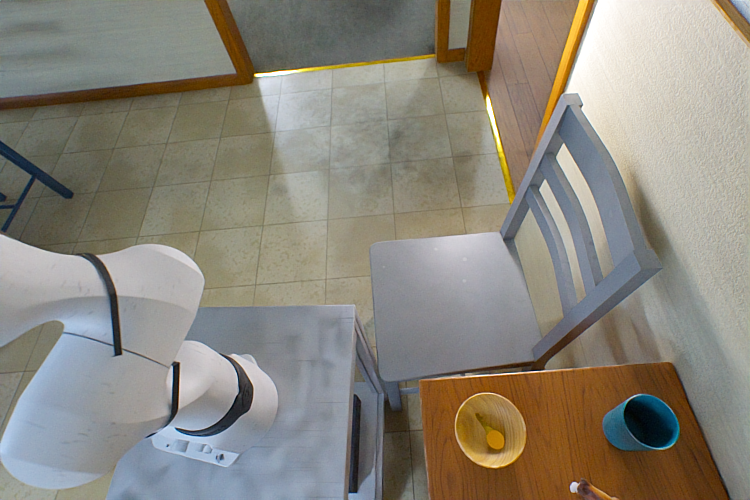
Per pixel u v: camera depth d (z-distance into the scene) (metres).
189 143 2.245
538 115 2.116
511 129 2.084
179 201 2.039
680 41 0.622
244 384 0.626
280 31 2.711
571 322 0.852
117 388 0.395
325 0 2.854
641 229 0.764
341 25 2.683
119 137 2.322
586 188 0.977
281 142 2.183
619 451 0.638
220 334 0.807
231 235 1.905
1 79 2.378
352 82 2.380
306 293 1.719
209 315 0.830
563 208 0.899
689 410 0.658
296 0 2.888
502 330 1.102
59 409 0.369
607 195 0.737
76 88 2.445
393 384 1.113
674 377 0.685
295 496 0.654
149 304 0.425
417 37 2.544
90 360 0.391
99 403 0.384
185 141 2.256
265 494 0.660
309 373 0.753
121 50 2.254
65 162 2.256
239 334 0.804
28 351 1.697
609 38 0.819
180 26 2.156
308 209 1.941
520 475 0.633
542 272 1.354
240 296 1.739
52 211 2.081
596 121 0.900
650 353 0.768
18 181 2.212
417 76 2.356
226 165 2.135
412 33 2.569
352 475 1.141
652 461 0.627
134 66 2.339
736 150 0.536
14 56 2.263
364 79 2.384
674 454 0.630
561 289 0.912
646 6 0.696
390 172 2.010
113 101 2.493
